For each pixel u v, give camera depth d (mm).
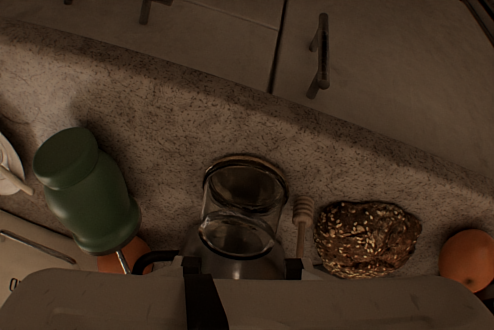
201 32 454
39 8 407
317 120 373
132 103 362
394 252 406
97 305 150
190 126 372
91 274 176
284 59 466
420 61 586
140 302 156
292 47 489
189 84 354
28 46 332
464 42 732
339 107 436
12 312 134
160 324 145
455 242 394
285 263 225
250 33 482
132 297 159
